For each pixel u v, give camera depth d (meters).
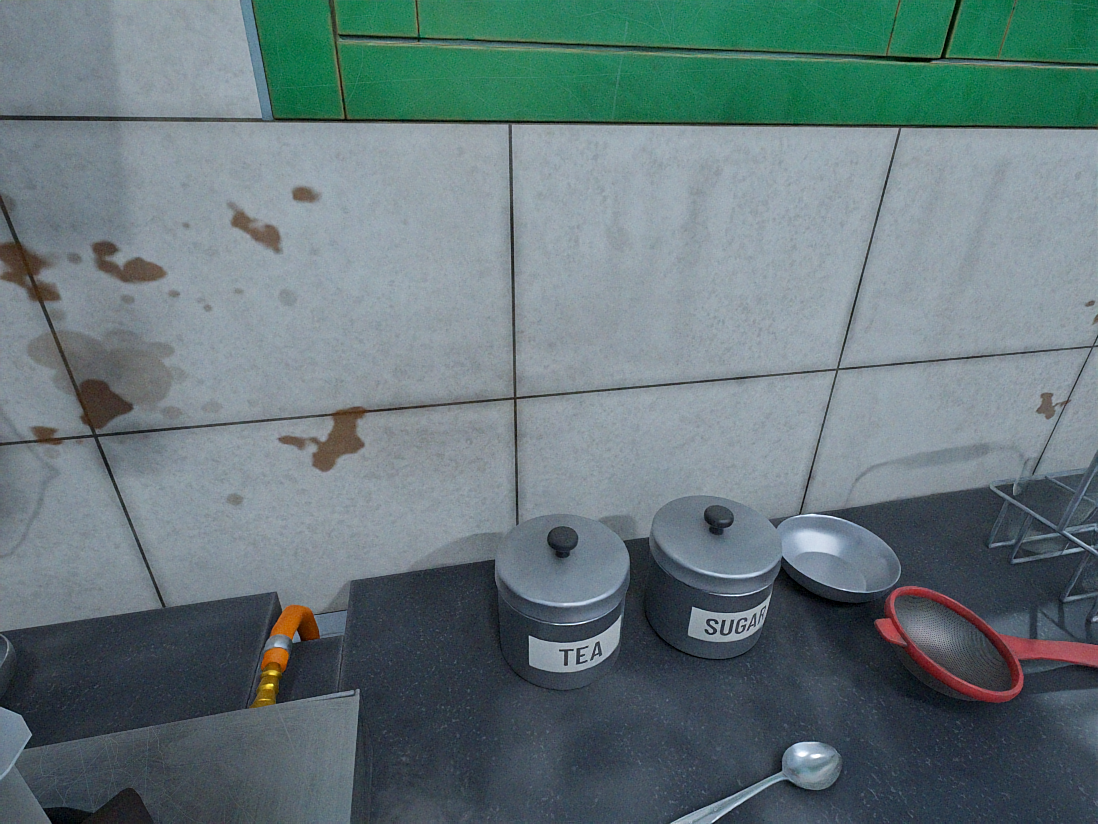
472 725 0.379
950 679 0.365
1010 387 0.580
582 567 0.392
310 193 0.361
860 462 0.580
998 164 0.463
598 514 0.534
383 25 0.357
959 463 0.615
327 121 0.347
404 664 0.420
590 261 0.423
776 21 0.406
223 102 0.332
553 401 0.469
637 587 0.492
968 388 0.568
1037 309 0.542
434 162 0.370
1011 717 0.387
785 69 0.422
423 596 0.481
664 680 0.410
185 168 0.342
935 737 0.374
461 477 0.482
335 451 0.444
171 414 0.405
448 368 0.436
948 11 0.430
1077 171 0.483
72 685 0.402
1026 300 0.534
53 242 0.343
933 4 0.425
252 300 0.383
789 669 0.420
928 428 0.580
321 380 0.418
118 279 0.360
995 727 0.381
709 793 0.342
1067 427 0.628
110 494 0.421
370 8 0.351
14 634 0.441
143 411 0.399
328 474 0.453
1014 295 0.528
